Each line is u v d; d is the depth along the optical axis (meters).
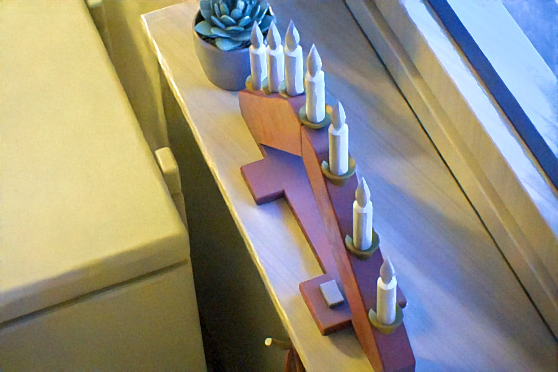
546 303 1.179
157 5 1.805
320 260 1.239
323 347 1.198
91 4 1.811
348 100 1.375
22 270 1.533
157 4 1.802
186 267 1.595
